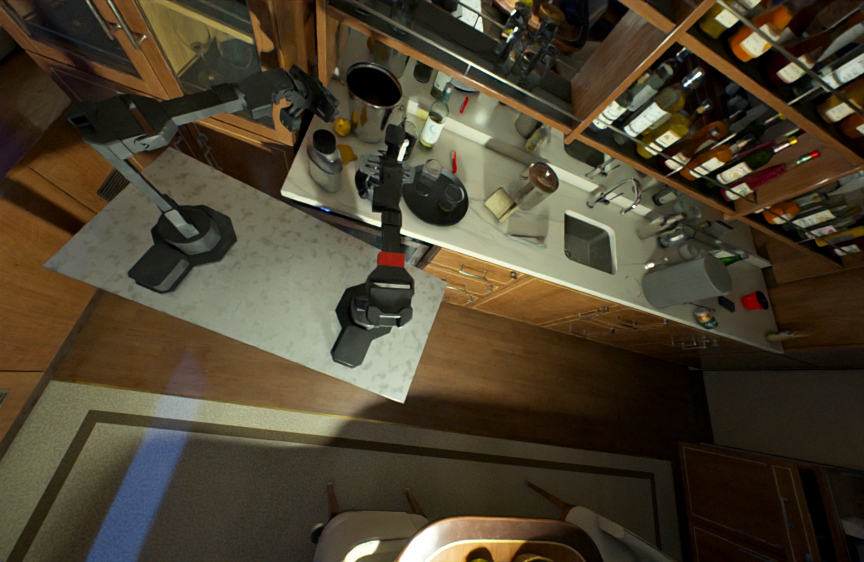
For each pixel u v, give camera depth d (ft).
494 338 7.078
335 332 3.119
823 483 5.318
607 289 4.631
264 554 4.538
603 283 4.640
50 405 4.217
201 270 2.858
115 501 4.162
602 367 7.979
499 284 5.049
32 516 3.867
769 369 7.463
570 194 5.005
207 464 4.616
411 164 4.013
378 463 5.442
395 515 4.031
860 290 5.231
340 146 3.667
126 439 4.384
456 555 3.301
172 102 1.825
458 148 4.409
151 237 2.795
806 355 5.971
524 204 4.338
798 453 6.645
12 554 3.723
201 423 4.736
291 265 3.165
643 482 7.346
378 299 1.918
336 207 3.443
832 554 5.513
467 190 4.226
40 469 4.009
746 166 3.912
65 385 4.329
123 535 4.094
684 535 7.173
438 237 3.815
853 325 5.202
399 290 1.961
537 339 7.506
